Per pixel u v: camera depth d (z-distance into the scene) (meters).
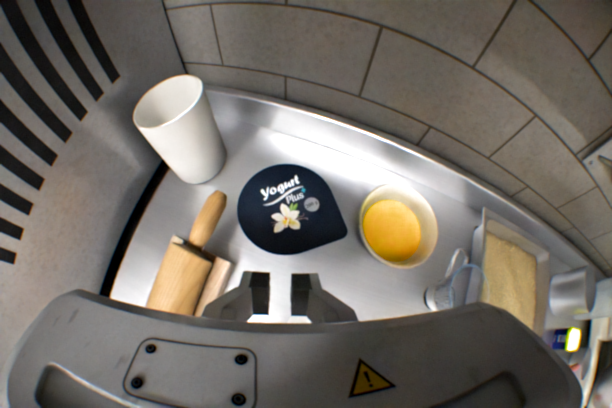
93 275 0.216
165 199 0.287
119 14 0.112
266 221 0.226
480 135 0.216
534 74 0.111
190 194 0.293
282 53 0.220
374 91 0.232
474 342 0.055
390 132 0.282
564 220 0.234
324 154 0.332
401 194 0.283
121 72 0.166
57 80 0.088
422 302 0.266
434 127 0.242
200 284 0.216
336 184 0.316
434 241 0.250
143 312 0.058
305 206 0.235
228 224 0.283
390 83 0.213
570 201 0.196
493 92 0.159
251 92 0.292
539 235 0.285
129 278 0.242
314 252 0.280
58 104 0.103
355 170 0.327
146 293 0.239
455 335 0.060
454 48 0.142
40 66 0.060
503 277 0.271
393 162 0.311
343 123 0.281
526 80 0.123
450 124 0.226
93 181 0.190
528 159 0.199
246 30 0.197
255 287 0.098
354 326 0.068
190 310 0.205
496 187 0.275
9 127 0.053
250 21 0.184
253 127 0.341
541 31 0.072
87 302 0.051
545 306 0.232
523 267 0.278
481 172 0.267
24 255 0.096
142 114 0.200
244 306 0.094
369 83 0.224
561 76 0.090
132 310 0.057
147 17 0.150
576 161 0.144
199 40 0.218
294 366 0.051
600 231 0.180
